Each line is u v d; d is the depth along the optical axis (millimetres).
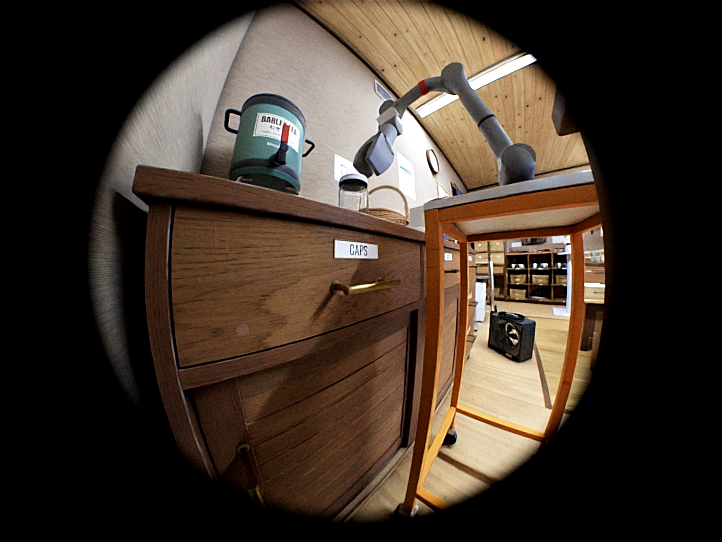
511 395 629
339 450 260
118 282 96
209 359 129
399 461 368
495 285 2896
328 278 231
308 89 678
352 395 291
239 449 145
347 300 253
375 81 1076
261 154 331
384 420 363
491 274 2062
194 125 263
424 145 1659
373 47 890
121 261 101
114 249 91
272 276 179
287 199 181
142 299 138
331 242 236
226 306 145
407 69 1049
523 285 2514
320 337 217
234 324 148
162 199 108
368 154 390
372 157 389
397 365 401
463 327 486
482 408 600
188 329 120
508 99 1136
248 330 157
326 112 755
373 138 417
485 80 983
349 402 285
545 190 151
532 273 2407
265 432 177
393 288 339
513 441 401
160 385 97
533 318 1576
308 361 229
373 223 283
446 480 334
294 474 192
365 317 279
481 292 1723
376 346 344
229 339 144
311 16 657
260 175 348
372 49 905
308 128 684
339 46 830
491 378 793
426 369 254
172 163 199
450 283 621
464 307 489
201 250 132
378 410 346
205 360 126
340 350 271
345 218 240
